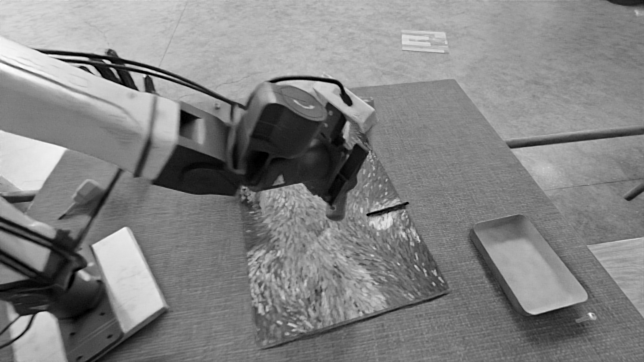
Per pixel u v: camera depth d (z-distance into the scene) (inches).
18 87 7.27
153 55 109.47
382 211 21.97
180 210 22.54
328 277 18.90
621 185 67.49
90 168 25.48
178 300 18.20
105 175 24.94
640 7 133.41
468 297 18.12
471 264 19.49
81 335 16.01
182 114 10.82
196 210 22.52
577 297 17.53
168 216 22.20
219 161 10.48
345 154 14.27
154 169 9.94
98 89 8.64
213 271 19.38
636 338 16.58
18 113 7.70
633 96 89.62
